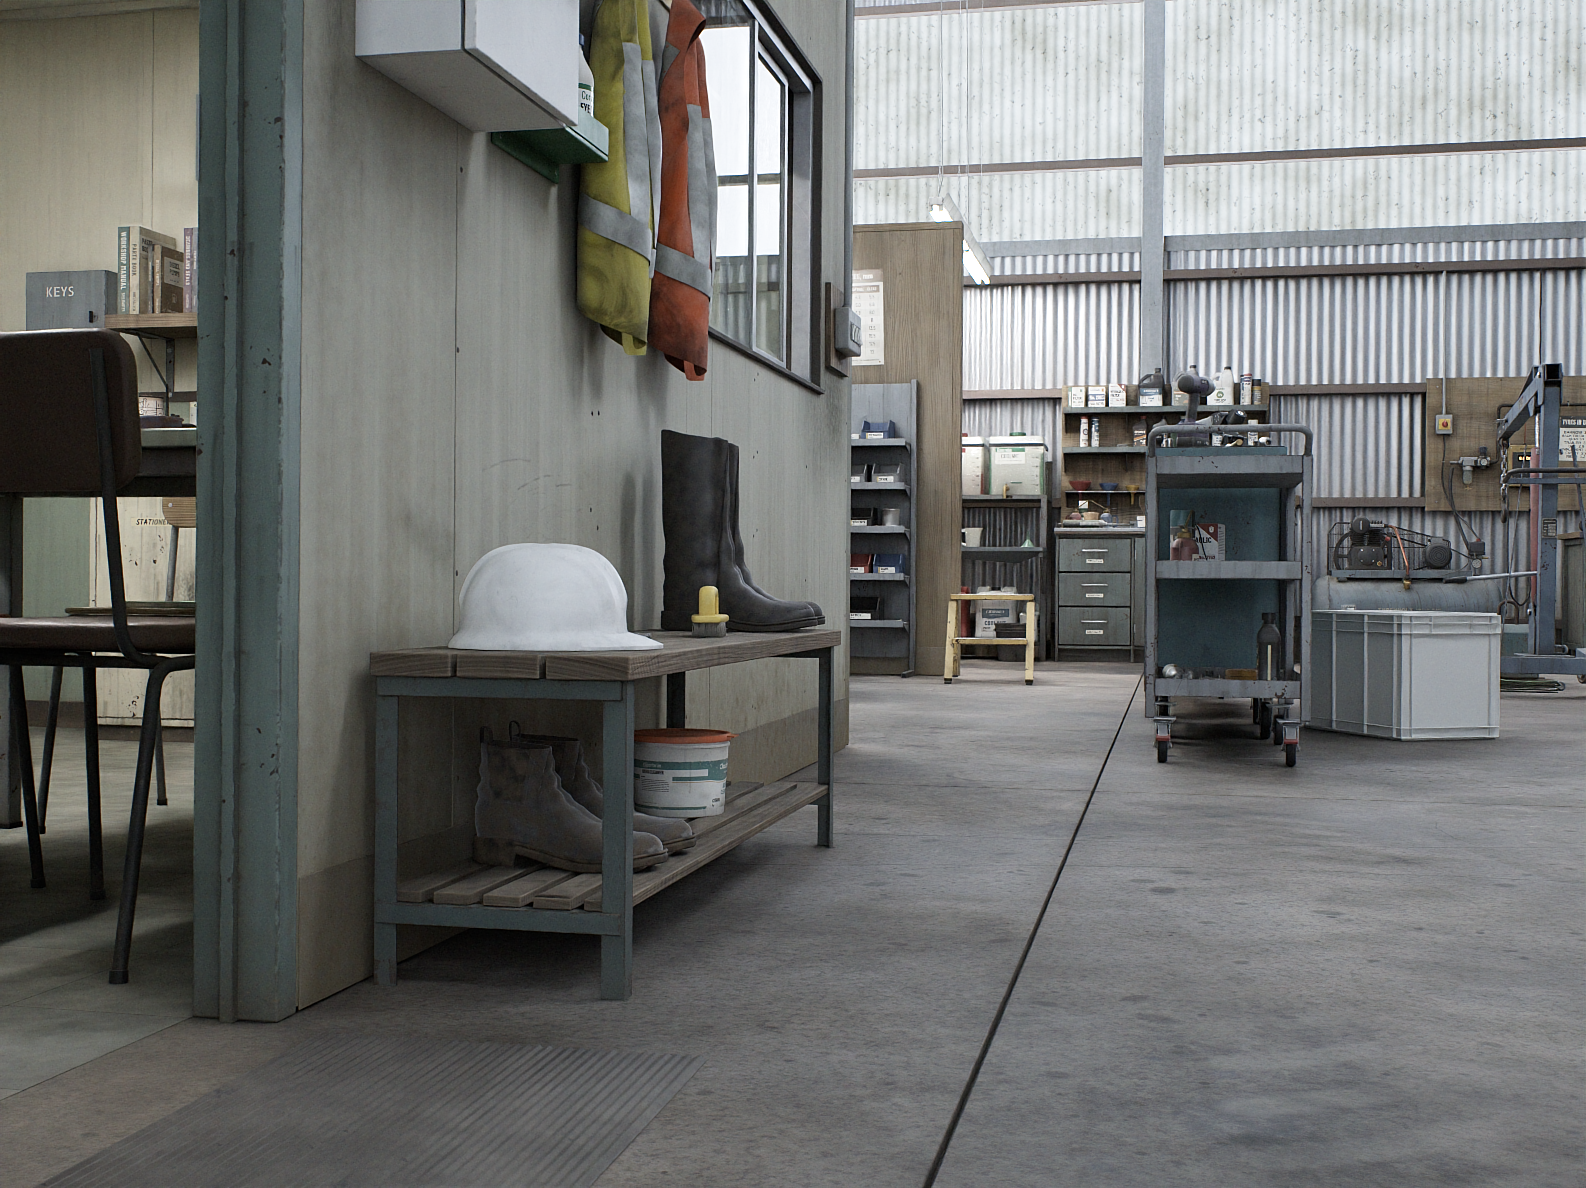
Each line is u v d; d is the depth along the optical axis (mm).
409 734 2361
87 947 2425
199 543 2041
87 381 2267
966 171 12660
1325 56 12221
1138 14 12509
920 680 9384
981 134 12742
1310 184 12240
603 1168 1525
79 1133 1615
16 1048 1902
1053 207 12637
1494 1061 1899
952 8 12681
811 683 4943
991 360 12731
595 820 2410
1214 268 12283
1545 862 3289
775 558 4490
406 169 2337
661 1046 1934
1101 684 9138
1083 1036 1991
